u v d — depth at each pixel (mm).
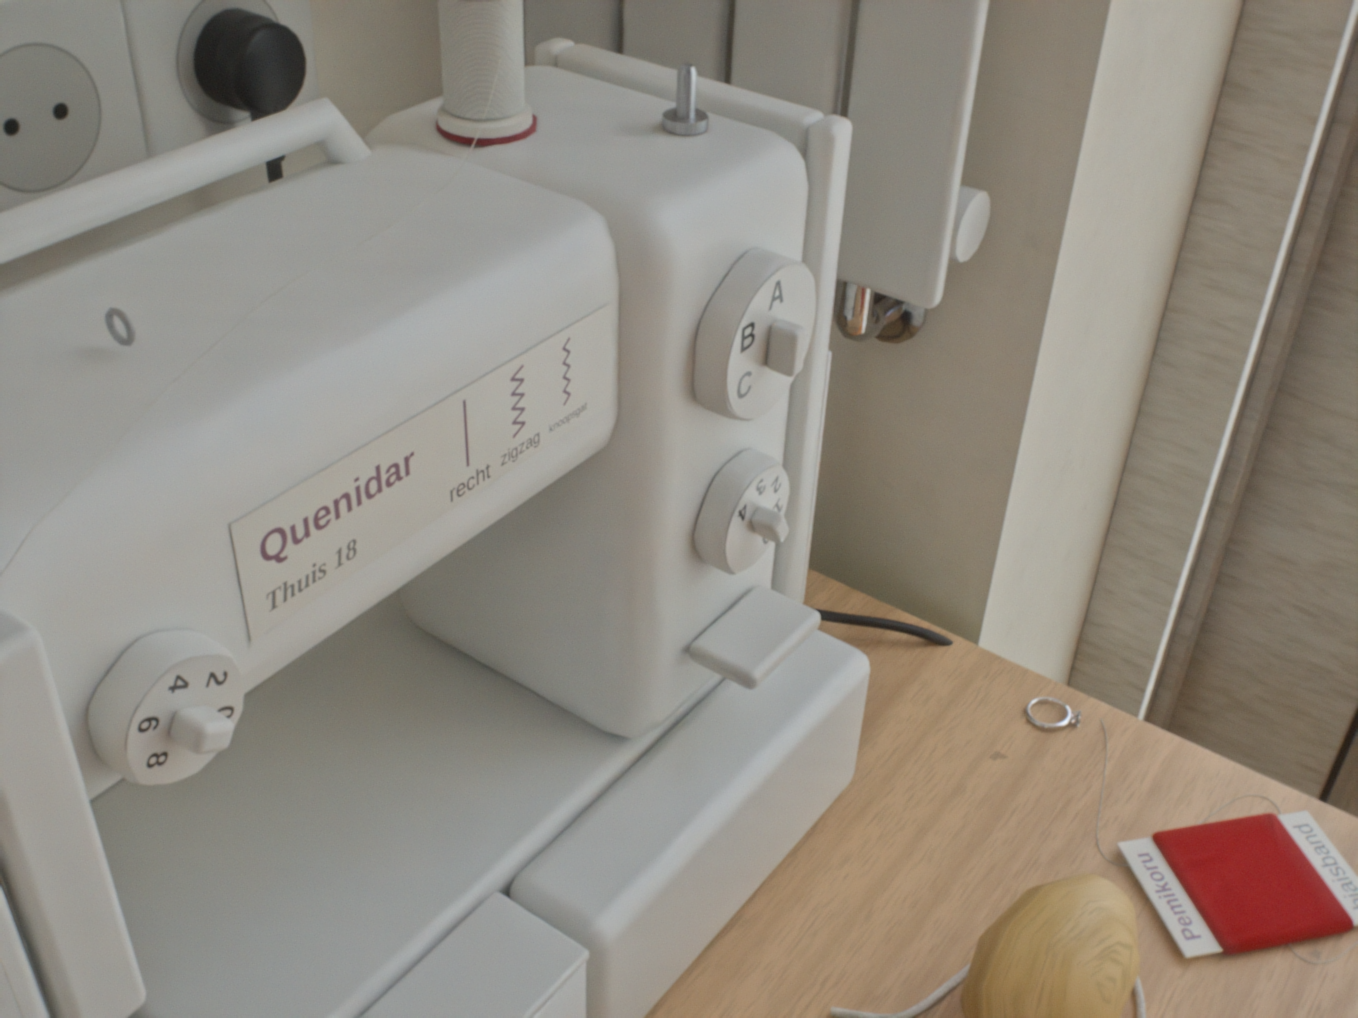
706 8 584
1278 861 560
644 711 488
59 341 320
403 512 352
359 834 465
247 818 468
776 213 428
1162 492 847
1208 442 815
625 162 412
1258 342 786
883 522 737
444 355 345
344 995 416
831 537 764
